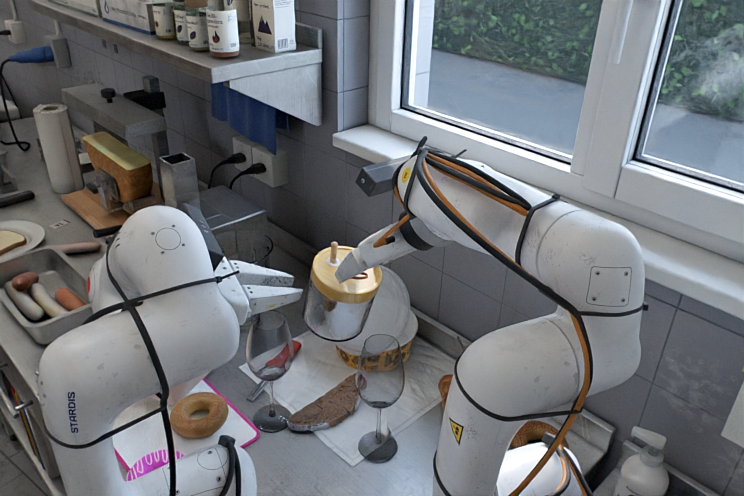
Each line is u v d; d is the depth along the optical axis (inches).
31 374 49.00
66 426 20.17
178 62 48.92
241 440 43.59
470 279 49.48
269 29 49.35
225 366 50.43
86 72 93.80
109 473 21.82
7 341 52.38
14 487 81.68
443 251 50.65
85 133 100.85
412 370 50.59
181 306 21.81
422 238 30.29
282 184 63.43
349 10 51.09
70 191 77.00
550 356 20.78
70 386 19.81
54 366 19.92
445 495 24.05
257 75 48.96
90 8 61.30
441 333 52.35
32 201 74.97
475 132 49.94
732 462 38.33
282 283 36.29
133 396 21.06
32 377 48.71
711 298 35.05
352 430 44.82
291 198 64.42
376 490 40.49
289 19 49.71
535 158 45.69
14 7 107.07
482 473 22.13
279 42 49.80
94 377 20.03
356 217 57.53
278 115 58.13
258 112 58.27
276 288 34.41
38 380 20.39
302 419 44.89
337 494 40.14
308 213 63.06
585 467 42.58
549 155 45.74
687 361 38.26
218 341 22.26
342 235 60.07
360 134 54.78
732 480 38.73
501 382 20.34
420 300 54.83
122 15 56.81
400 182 28.22
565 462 25.73
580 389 21.34
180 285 21.88
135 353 20.70
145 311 21.73
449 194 24.67
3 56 122.55
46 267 61.26
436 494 25.17
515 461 26.45
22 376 48.90
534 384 20.44
